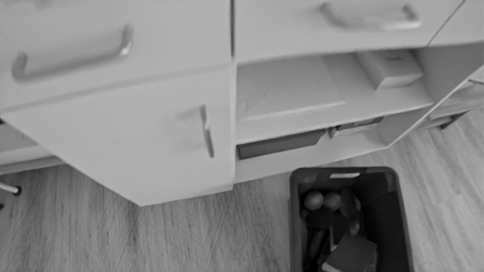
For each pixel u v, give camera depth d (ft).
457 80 1.763
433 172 3.159
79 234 2.702
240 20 0.777
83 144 1.229
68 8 0.585
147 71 0.887
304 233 2.552
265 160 2.857
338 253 2.101
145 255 2.642
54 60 0.721
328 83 2.068
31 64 0.703
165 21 0.716
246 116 1.894
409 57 2.054
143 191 2.150
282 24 0.825
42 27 0.607
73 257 2.564
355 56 2.288
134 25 0.700
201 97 1.108
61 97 0.898
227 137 1.527
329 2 0.768
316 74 2.112
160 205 2.929
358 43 0.984
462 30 1.012
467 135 3.469
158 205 2.928
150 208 2.907
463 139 3.431
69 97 0.899
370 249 2.124
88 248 2.631
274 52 0.946
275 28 0.836
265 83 2.048
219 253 2.686
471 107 2.539
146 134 1.287
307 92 2.015
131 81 0.913
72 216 2.801
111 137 1.233
